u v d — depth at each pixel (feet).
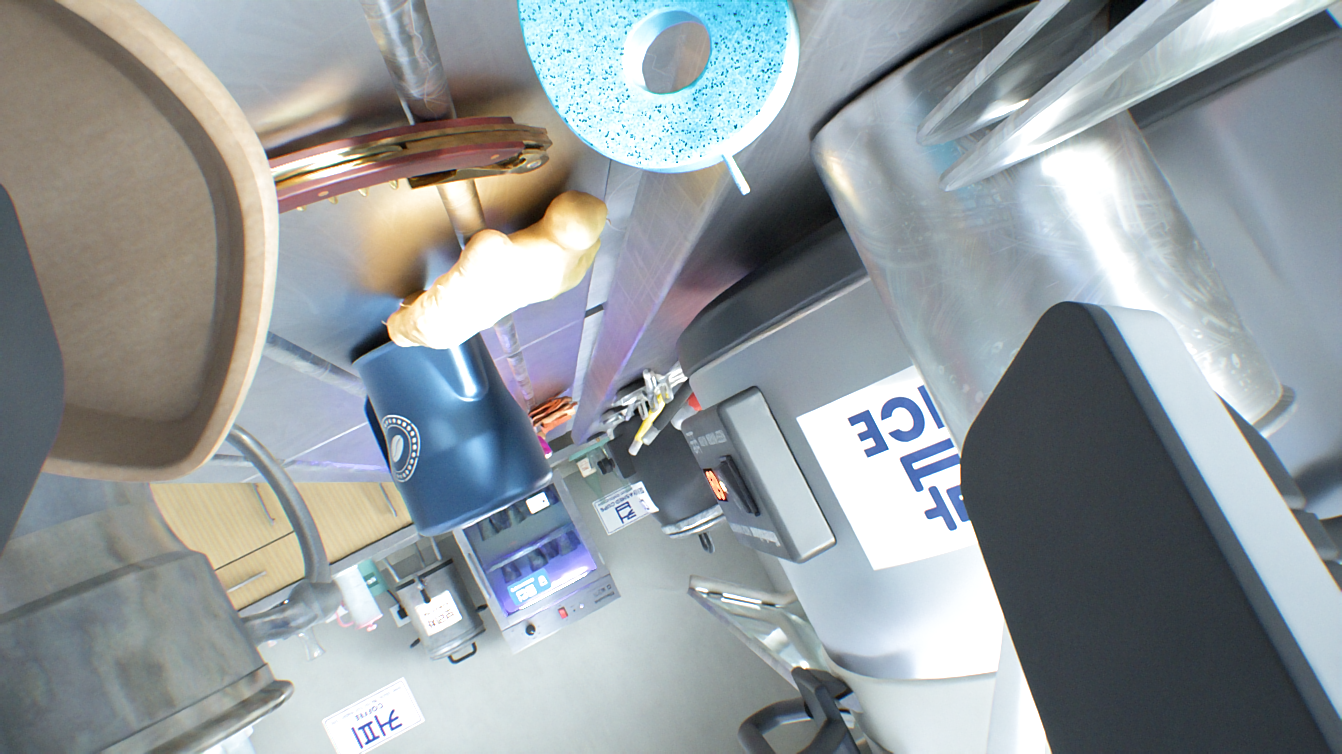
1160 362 0.218
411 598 12.364
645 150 0.629
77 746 0.724
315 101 0.834
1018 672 0.987
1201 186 1.328
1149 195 0.928
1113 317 0.227
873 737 1.822
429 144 0.954
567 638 13.671
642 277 1.840
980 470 0.268
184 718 0.769
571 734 13.539
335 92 0.836
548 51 0.641
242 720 0.795
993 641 1.471
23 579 0.755
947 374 0.997
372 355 1.797
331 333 1.596
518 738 13.444
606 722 13.616
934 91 0.922
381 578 12.705
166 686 0.772
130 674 0.758
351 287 1.404
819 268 1.480
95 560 0.787
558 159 1.305
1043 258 0.906
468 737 13.362
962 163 0.692
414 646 12.492
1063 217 0.903
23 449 0.211
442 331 1.446
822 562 1.699
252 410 1.856
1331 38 1.516
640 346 2.481
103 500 0.819
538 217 1.533
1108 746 0.207
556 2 0.636
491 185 1.273
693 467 6.318
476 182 1.233
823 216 1.773
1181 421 0.205
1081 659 0.218
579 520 12.466
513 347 2.622
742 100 0.608
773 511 1.626
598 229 1.430
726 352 1.695
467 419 1.791
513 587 12.298
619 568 13.867
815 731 13.970
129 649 0.765
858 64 0.870
